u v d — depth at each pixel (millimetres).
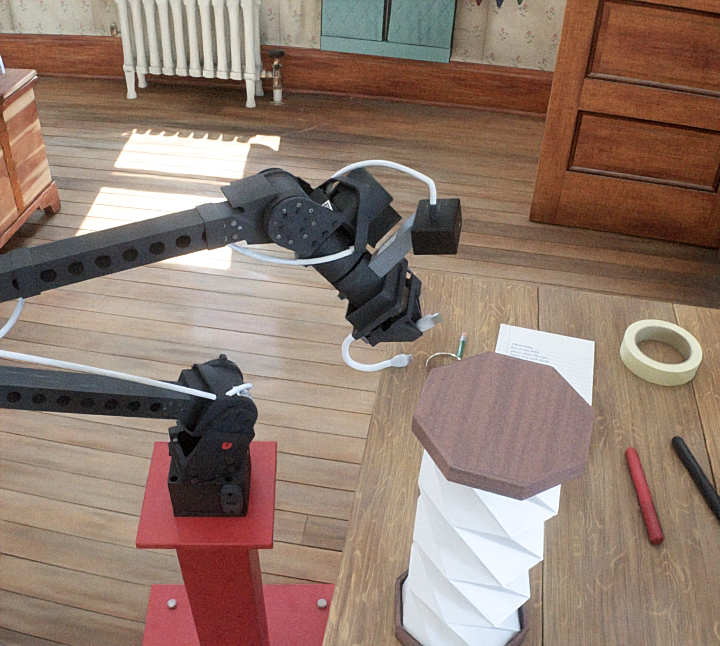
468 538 542
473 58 3298
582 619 692
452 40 3206
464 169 2962
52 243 722
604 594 713
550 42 3196
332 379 2022
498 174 2941
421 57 3202
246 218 771
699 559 744
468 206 2742
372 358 2092
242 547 953
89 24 3462
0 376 762
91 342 2101
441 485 528
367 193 803
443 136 3185
